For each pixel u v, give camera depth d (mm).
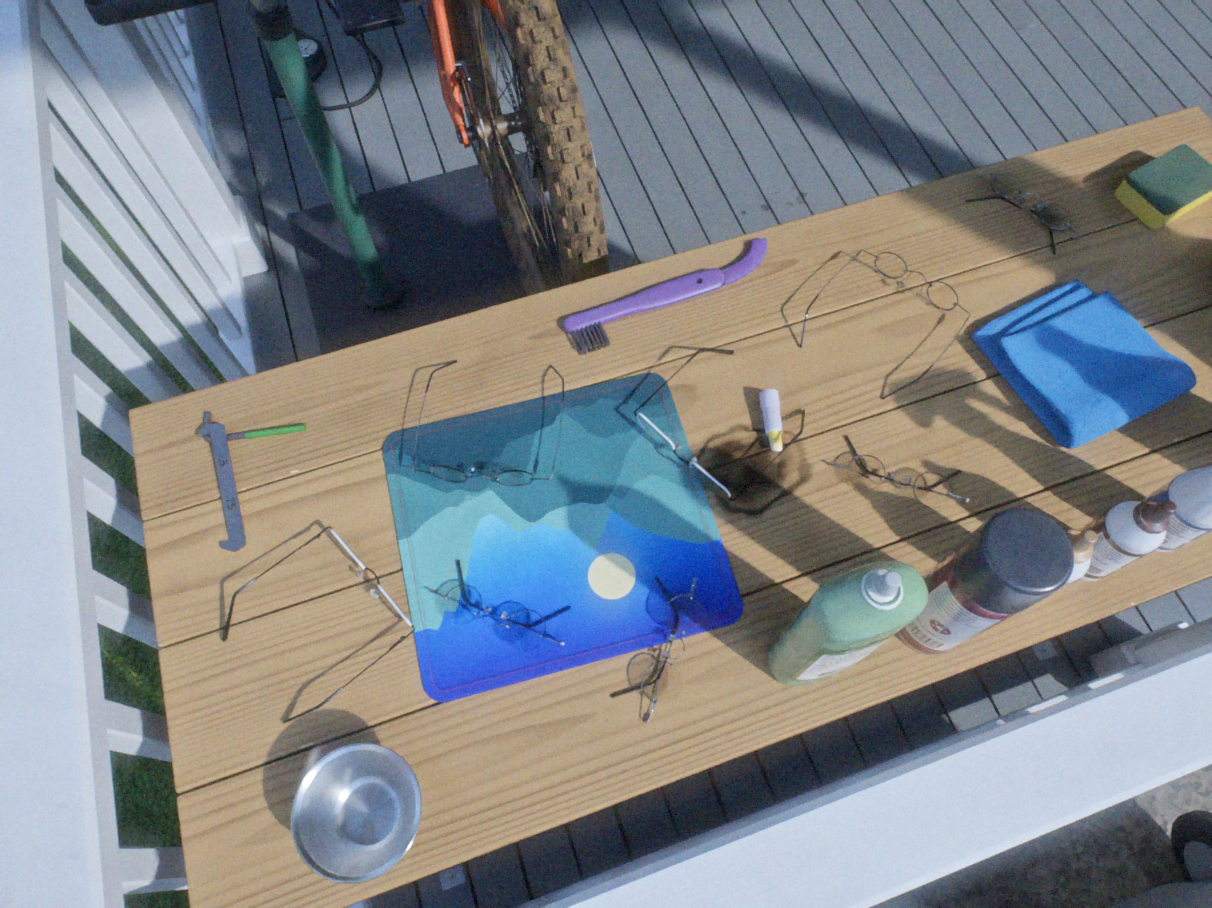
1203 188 940
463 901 1418
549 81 920
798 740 1529
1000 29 2323
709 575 780
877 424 849
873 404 859
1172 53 2288
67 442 795
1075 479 836
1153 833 1466
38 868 632
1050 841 1461
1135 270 931
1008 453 836
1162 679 693
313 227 2010
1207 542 797
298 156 2120
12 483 765
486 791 702
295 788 703
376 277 1846
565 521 802
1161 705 685
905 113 2188
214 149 1981
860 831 644
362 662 747
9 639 705
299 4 2358
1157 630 1499
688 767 711
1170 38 2309
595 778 707
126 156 1436
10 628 709
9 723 676
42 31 1217
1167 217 935
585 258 1030
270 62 2244
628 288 919
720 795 1489
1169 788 1497
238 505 805
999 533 589
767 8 2356
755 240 936
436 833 689
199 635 762
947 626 677
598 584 776
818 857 637
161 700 1559
